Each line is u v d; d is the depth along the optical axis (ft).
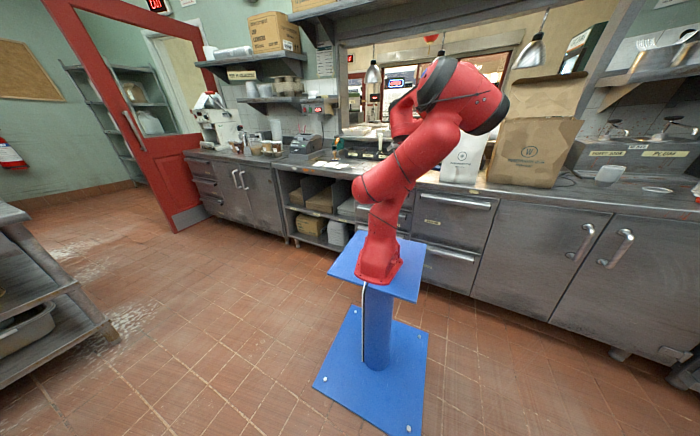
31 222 9.267
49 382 4.048
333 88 6.387
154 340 4.497
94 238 8.012
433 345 4.168
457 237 4.128
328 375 3.732
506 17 4.465
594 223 3.157
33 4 9.811
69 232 8.455
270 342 4.308
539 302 3.944
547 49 14.181
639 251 3.094
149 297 5.474
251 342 4.327
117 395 3.753
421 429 3.180
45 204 10.572
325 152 6.638
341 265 2.816
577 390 3.630
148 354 4.263
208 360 4.084
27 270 4.147
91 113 11.166
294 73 6.775
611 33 3.975
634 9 3.765
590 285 3.495
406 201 4.312
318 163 5.437
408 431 3.117
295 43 6.033
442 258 4.462
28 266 4.244
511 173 3.636
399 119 2.824
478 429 3.194
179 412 3.477
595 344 4.250
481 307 4.894
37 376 4.154
